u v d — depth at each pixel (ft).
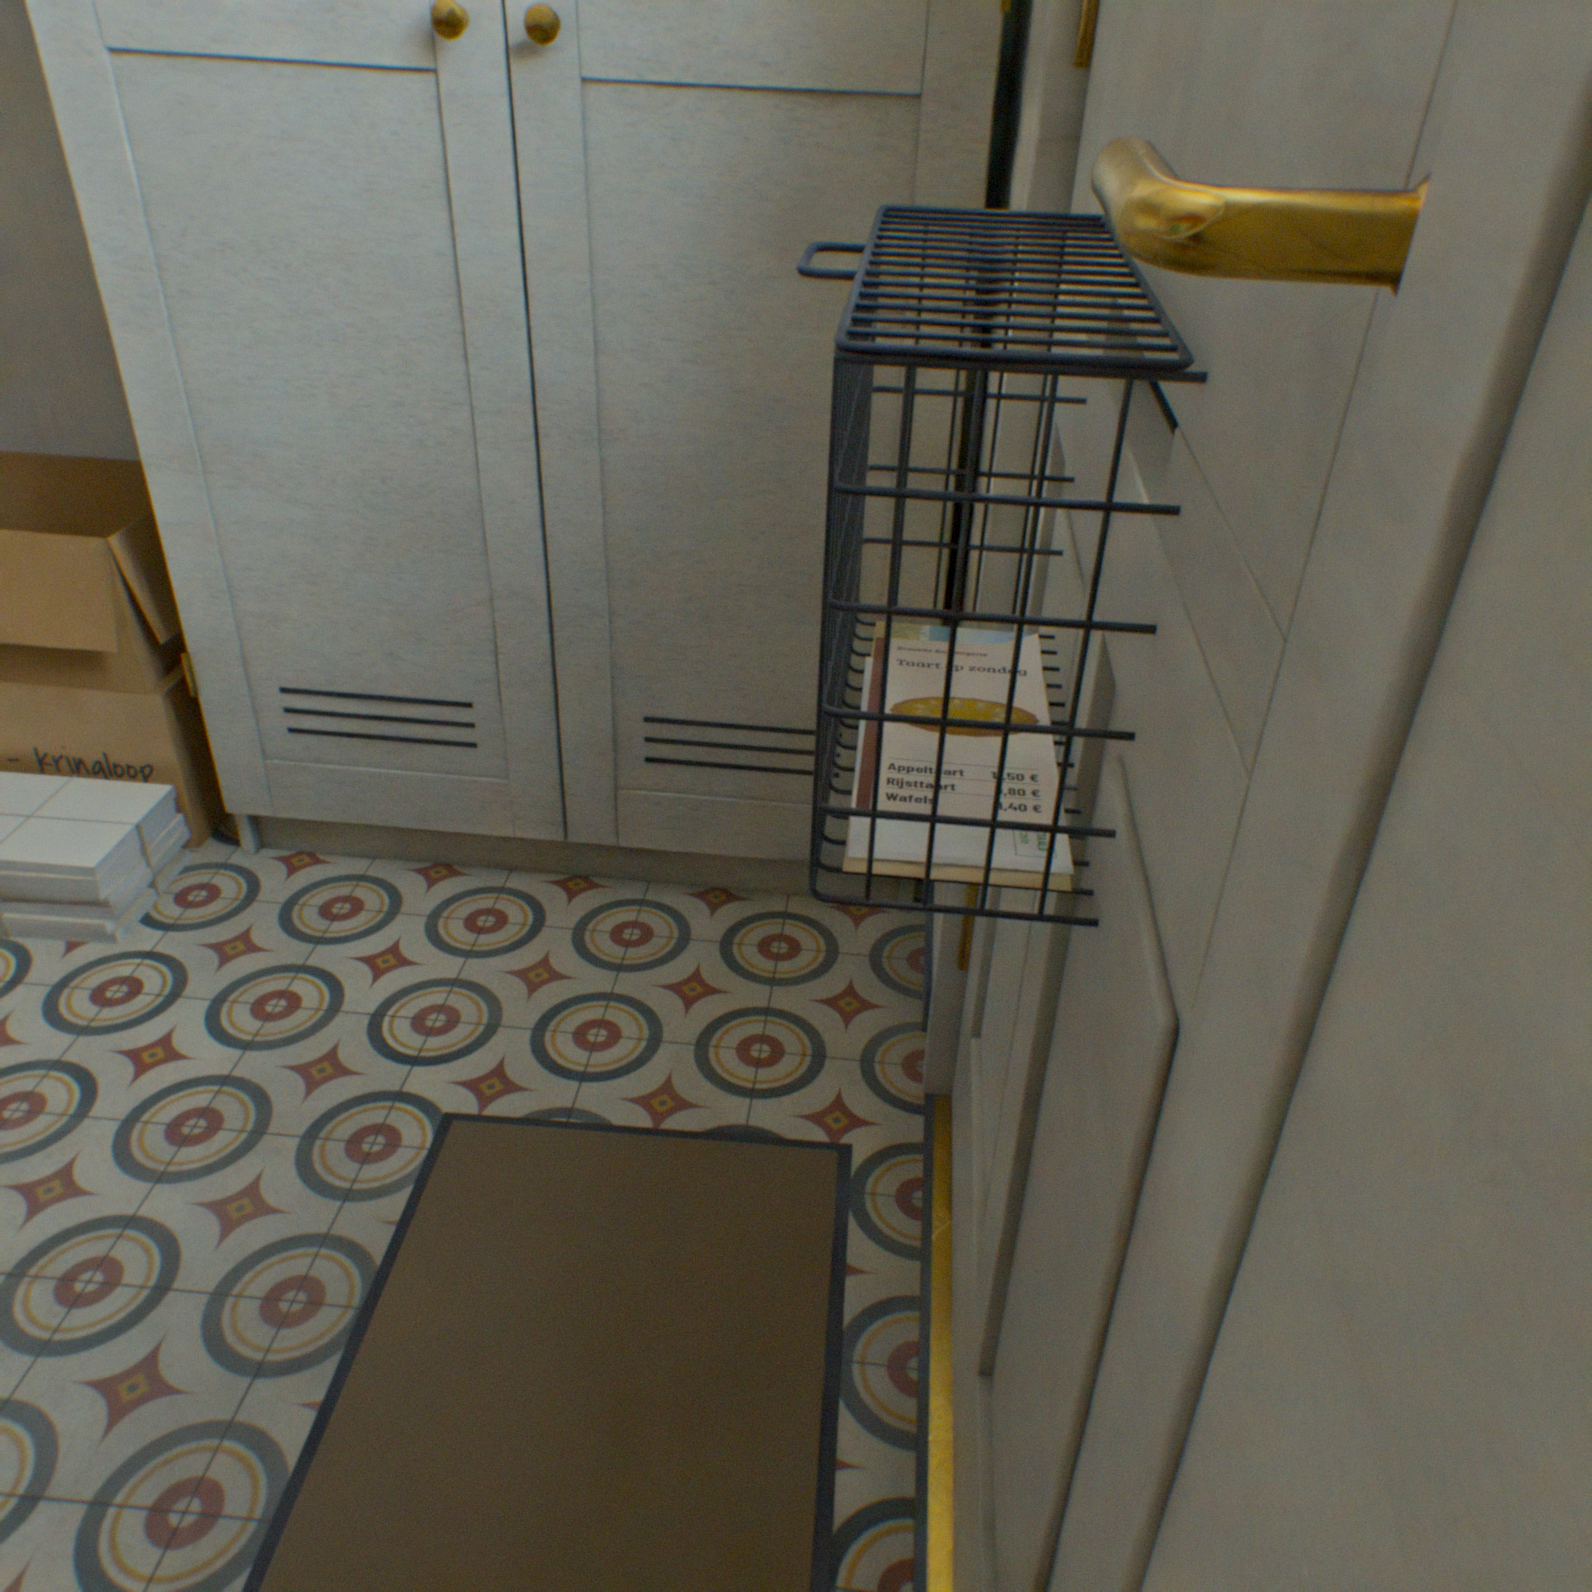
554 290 4.638
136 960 5.533
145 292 4.794
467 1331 4.070
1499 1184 0.495
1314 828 0.695
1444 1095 0.546
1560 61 0.499
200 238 4.694
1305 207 0.811
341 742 5.752
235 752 5.813
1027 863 2.106
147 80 4.447
